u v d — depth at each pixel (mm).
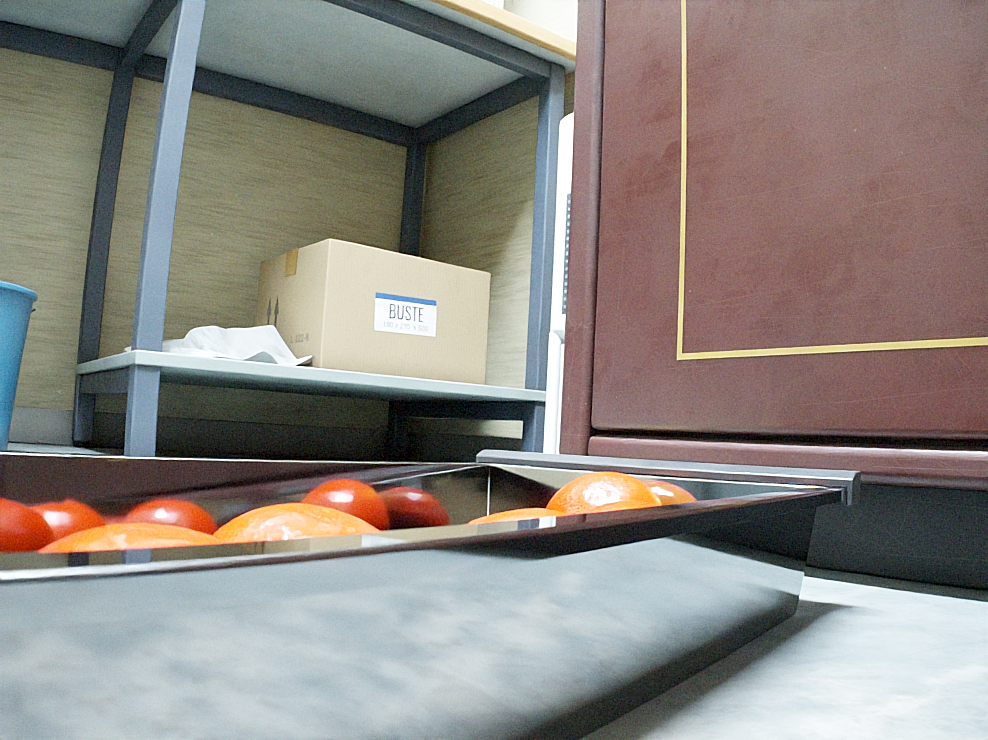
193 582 89
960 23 395
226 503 327
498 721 165
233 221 1808
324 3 1420
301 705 120
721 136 530
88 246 1573
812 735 200
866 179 443
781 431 480
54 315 1557
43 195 1538
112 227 1633
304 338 1448
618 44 615
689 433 561
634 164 594
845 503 361
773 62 498
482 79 1744
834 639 310
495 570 158
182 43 1150
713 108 537
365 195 2027
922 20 414
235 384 1579
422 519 426
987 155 384
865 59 444
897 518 462
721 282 524
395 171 2082
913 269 417
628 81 604
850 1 452
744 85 517
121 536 134
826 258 462
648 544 215
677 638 241
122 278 1649
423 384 1419
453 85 1783
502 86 1776
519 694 171
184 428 1723
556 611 179
